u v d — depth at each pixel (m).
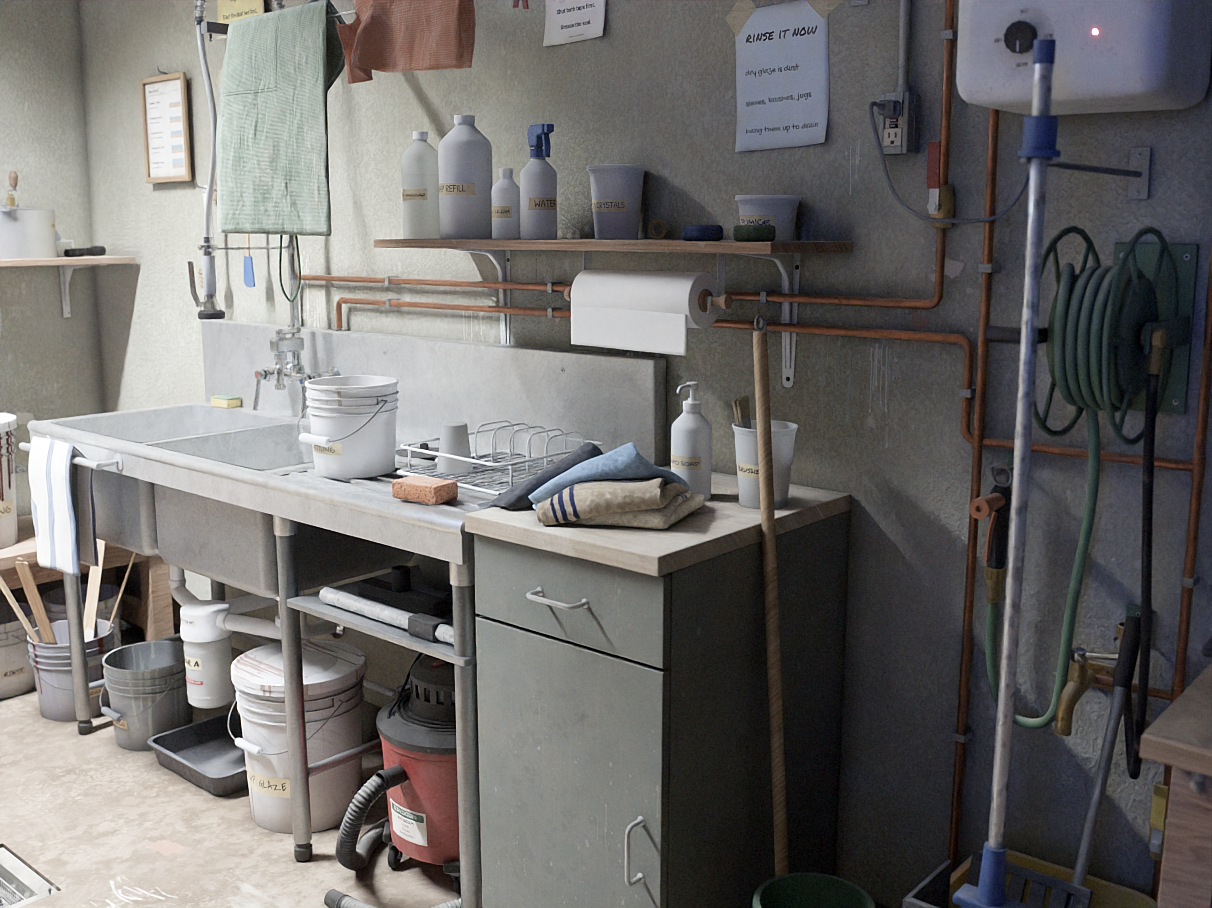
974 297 2.032
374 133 2.981
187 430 3.491
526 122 2.645
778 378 2.310
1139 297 1.665
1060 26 1.613
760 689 2.070
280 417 3.257
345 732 2.800
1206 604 1.850
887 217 2.117
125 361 3.950
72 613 3.253
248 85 2.414
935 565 2.146
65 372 3.974
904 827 2.258
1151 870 1.959
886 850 2.290
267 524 2.577
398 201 2.956
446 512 2.190
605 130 2.504
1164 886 1.489
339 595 2.457
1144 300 1.684
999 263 1.996
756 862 2.130
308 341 3.197
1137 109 1.753
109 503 3.015
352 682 2.783
